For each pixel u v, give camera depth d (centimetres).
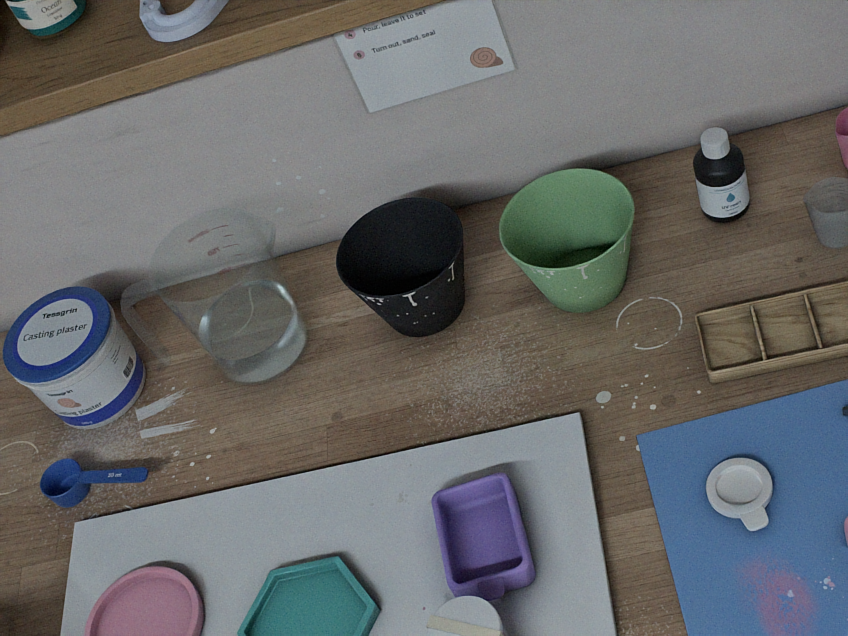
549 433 113.5
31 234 135.0
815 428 107.0
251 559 114.6
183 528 119.0
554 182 122.3
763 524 102.0
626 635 100.9
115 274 140.6
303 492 117.5
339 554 112.2
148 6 94.6
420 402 121.5
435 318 123.5
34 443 133.3
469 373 121.9
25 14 96.7
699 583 101.6
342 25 91.3
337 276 135.2
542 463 111.8
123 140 126.2
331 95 123.9
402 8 90.6
